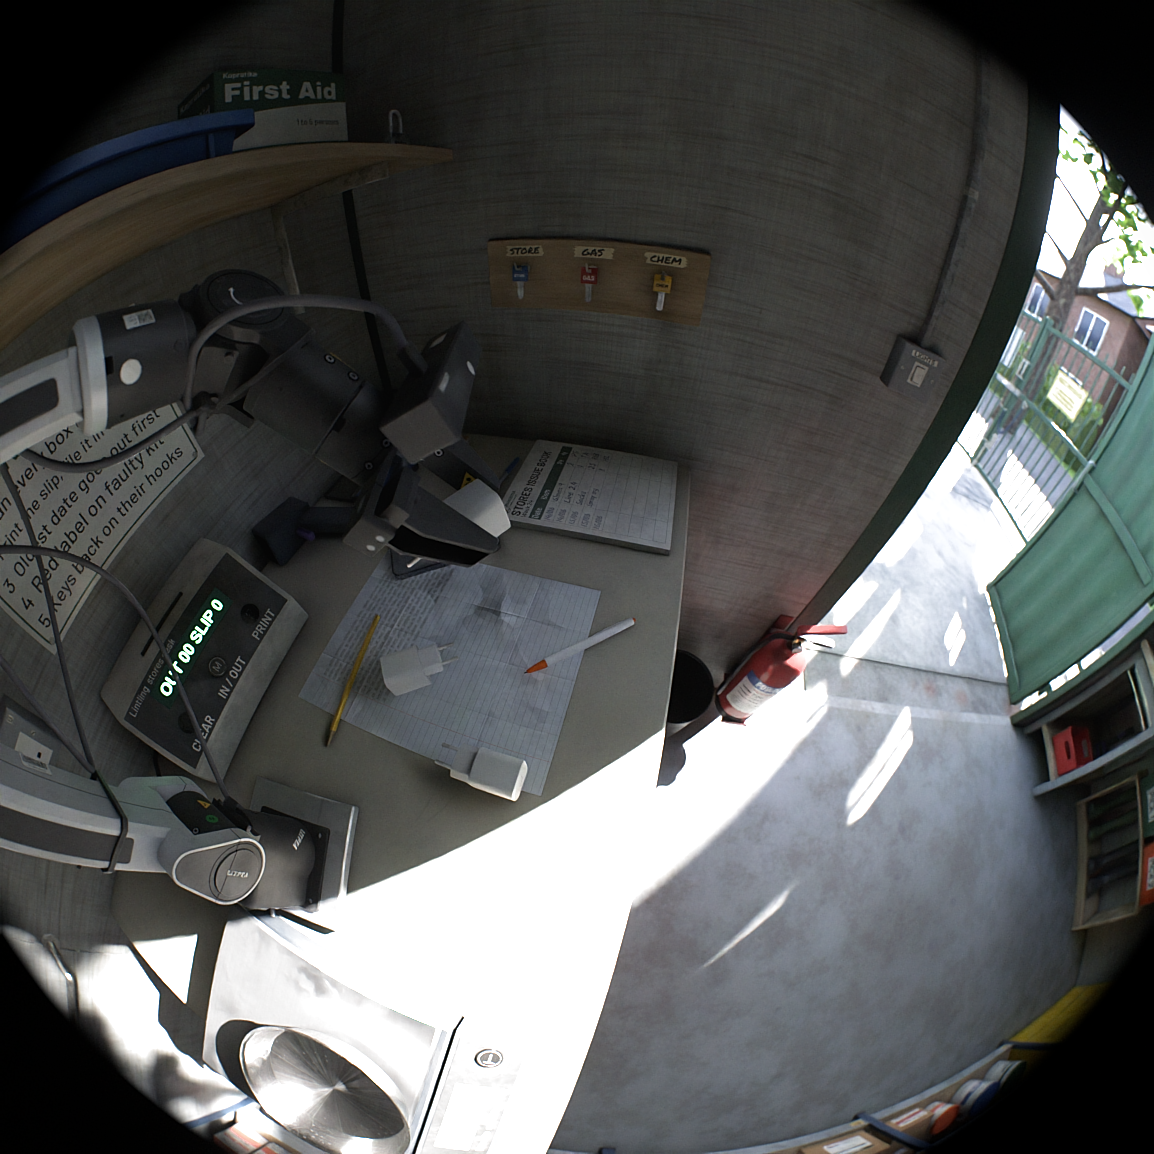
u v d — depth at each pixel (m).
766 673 0.885
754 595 0.906
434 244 0.443
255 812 0.220
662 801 1.098
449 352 0.179
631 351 0.538
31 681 0.118
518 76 0.217
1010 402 1.936
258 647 0.355
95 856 0.058
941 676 1.327
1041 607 1.116
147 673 0.243
